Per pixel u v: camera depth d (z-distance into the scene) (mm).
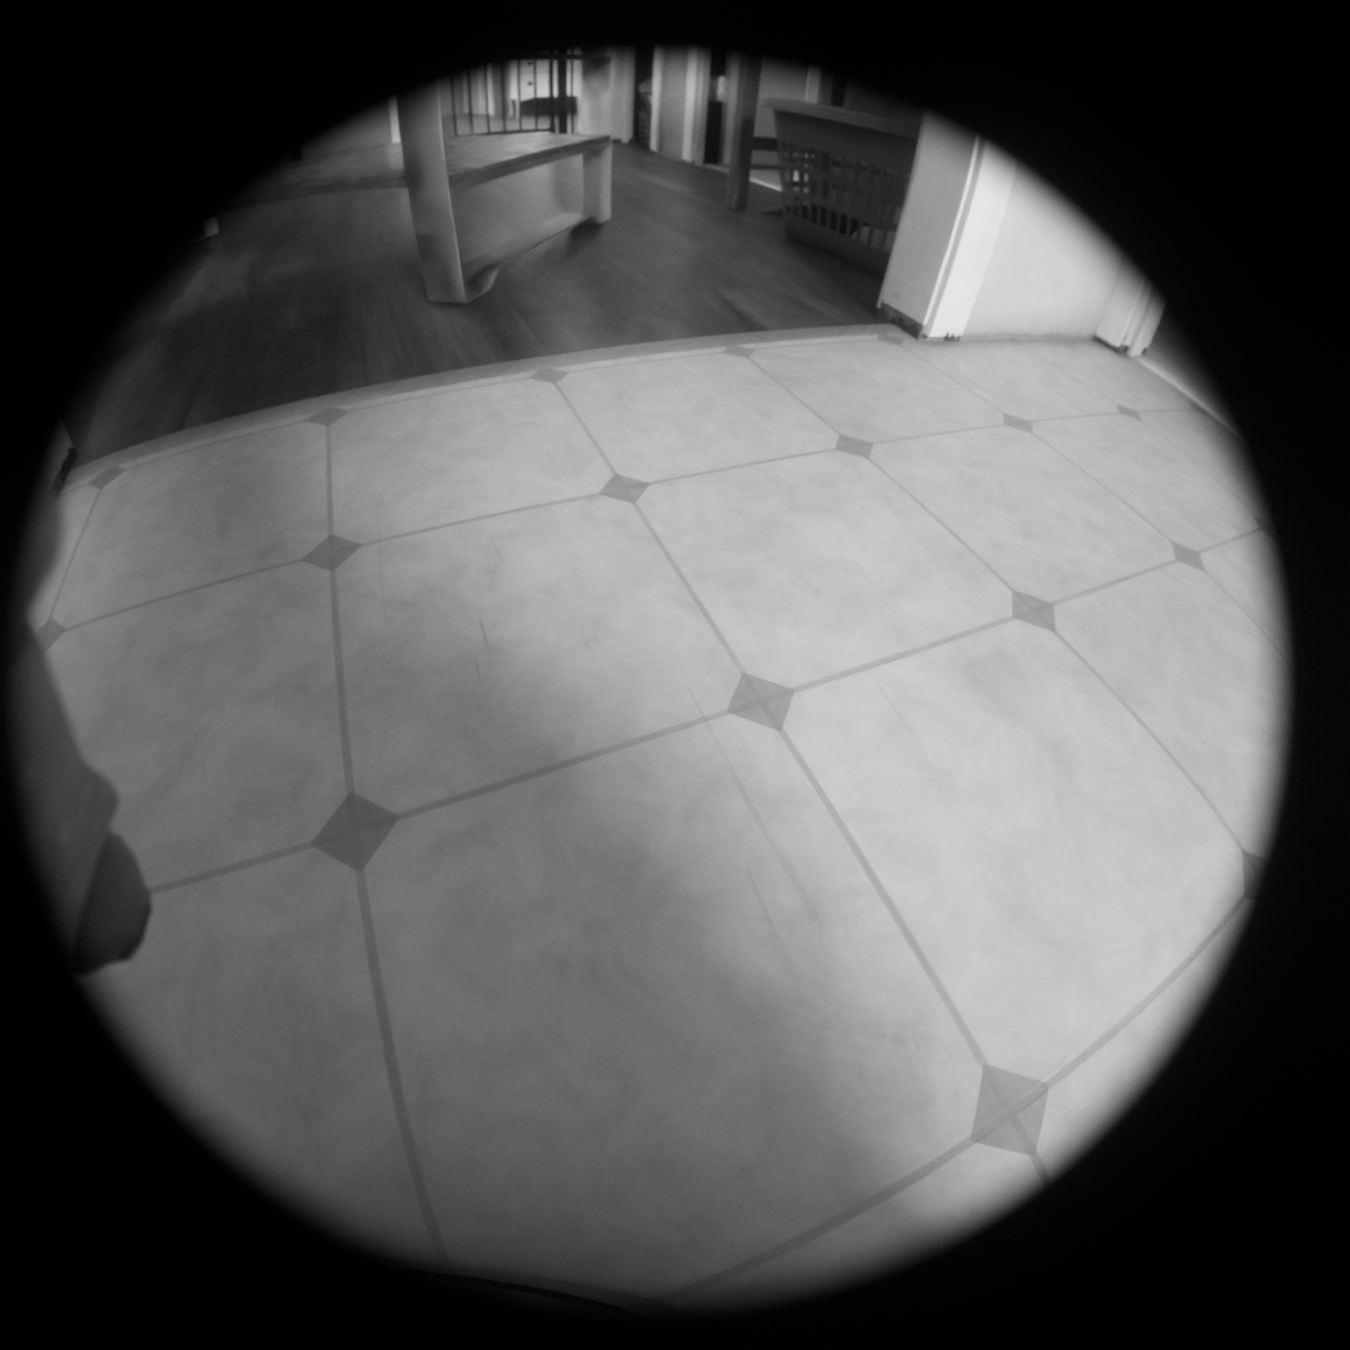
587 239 953
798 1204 186
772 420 535
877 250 850
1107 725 326
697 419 530
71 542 406
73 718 302
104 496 446
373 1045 214
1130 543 447
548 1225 179
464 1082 209
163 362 635
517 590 378
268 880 253
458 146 827
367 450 483
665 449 494
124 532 412
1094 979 235
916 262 654
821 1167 194
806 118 810
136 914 56
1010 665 353
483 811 281
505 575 387
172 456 483
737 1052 220
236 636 346
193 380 590
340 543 404
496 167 657
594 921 251
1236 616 399
